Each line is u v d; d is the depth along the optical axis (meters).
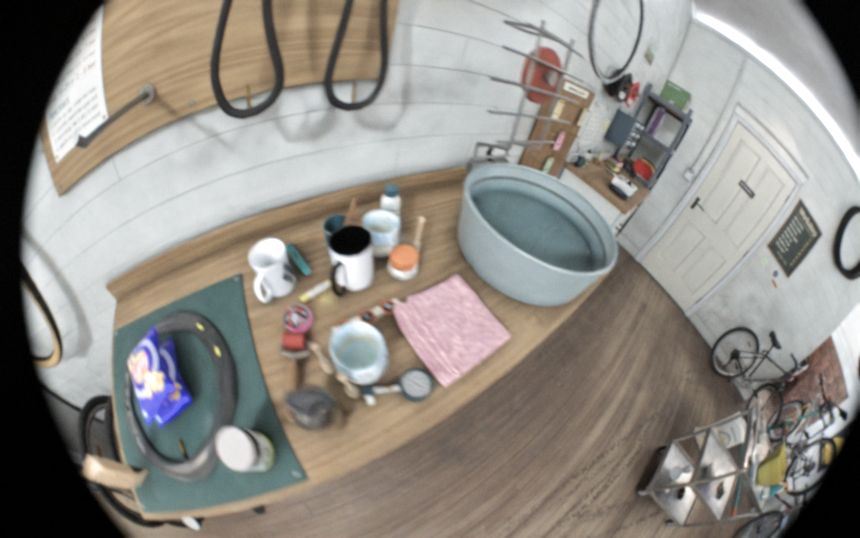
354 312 0.478
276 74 0.268
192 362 0.282
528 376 1.345
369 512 0.680
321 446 0.292
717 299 1.701
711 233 1.658
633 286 2.152
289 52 0.307
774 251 1.018
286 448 0.265
